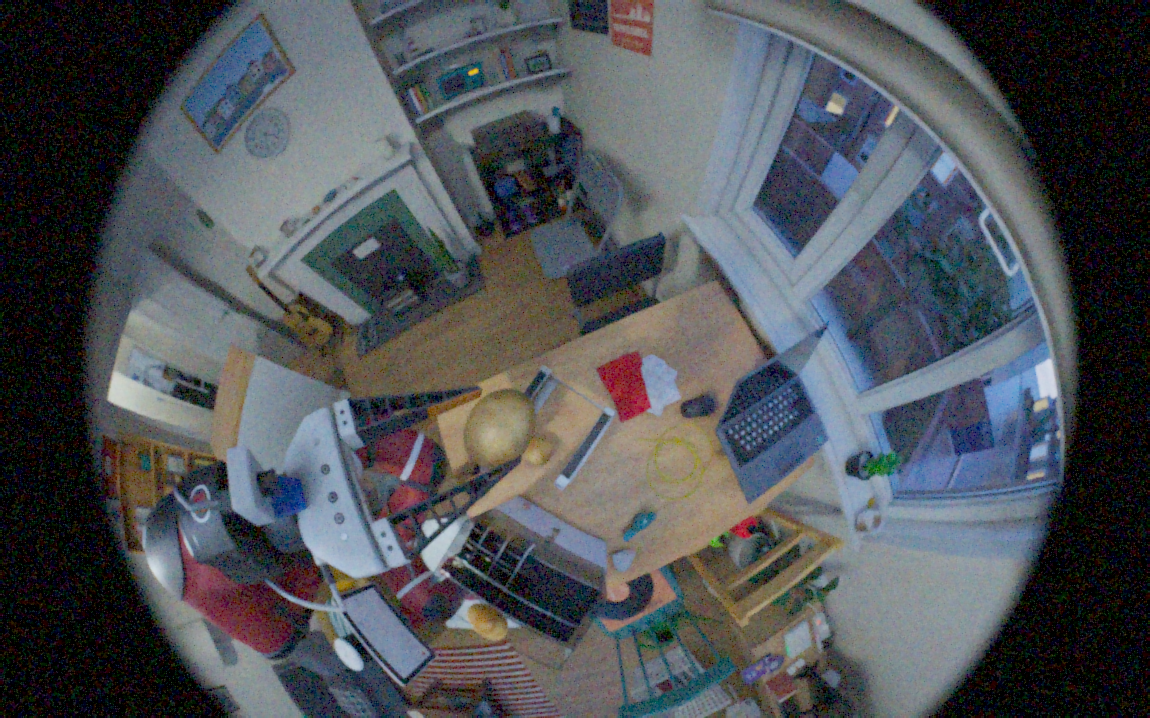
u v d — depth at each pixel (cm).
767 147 59.1
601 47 74.4
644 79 70.6
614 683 98.9
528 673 104.4
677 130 75.7
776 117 48.8
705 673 45.8
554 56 107.8
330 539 10.9
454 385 169.3
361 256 144.7
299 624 9.6
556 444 80.8
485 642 113.8
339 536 11.4
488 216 209.6
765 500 69.0
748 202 81.7
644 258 97.9
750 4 17.4
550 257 139.7
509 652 110.7
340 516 12.1
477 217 205.3
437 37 70.7
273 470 8.9
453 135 134.9
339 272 144.3
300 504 10.6
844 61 13.4
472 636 115.3
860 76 13.1
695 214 96.7
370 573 11.2
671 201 105.2
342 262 139.3
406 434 45.9
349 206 109.5
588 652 109.7
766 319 82.3
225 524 5.1
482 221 187.4
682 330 88.8
